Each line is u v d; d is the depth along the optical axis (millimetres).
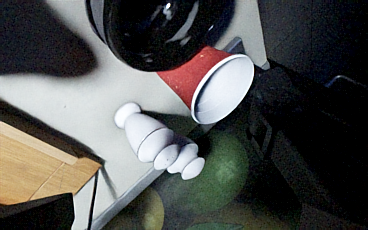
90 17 258
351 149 436
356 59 2860
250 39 450
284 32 2002
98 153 431
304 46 2238
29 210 73
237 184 492
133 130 364
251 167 493
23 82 306
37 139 316
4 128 288
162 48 296
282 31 1984
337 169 286
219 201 494
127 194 535
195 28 290
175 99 446
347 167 286
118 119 397
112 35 230
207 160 536
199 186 522
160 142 346
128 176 505
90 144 411
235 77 324
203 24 284
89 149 416
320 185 283
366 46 2798
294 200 442
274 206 451
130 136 367
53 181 394
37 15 273
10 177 352
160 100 430
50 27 286
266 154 366
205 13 282
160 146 343
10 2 256
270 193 462
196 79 283
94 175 457
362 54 2861
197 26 289
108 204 526
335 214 70
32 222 74
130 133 368
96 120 390
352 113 458
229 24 408
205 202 504
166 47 296
